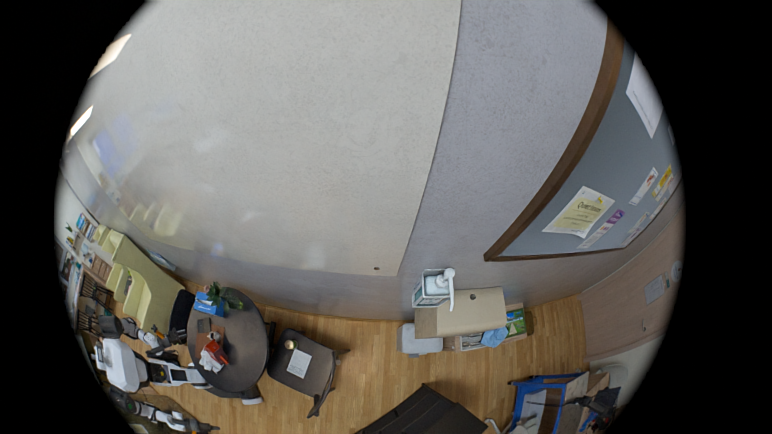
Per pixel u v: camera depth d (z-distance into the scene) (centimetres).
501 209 29.7
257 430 81.9
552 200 23.9
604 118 9.2
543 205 24.4
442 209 31.1
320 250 44.7
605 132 10.5
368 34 11.3
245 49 11.0
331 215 33.2
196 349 70.4
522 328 100.1
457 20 8.9
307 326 152.9
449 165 23.7
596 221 26.2
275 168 24.8
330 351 105.2
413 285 65.2
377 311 113.5
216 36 8.6
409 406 95.4
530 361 116.3
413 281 61.5
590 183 18.5
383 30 10.9
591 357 79.2
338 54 12.9
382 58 13.2
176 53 7.8
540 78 11.2
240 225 38.2
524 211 28.7
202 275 102.4
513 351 127.5
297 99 16.7
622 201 18.3
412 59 13.0
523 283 68.0
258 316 90.5
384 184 26.6
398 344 133.0
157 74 8.6
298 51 12.4
